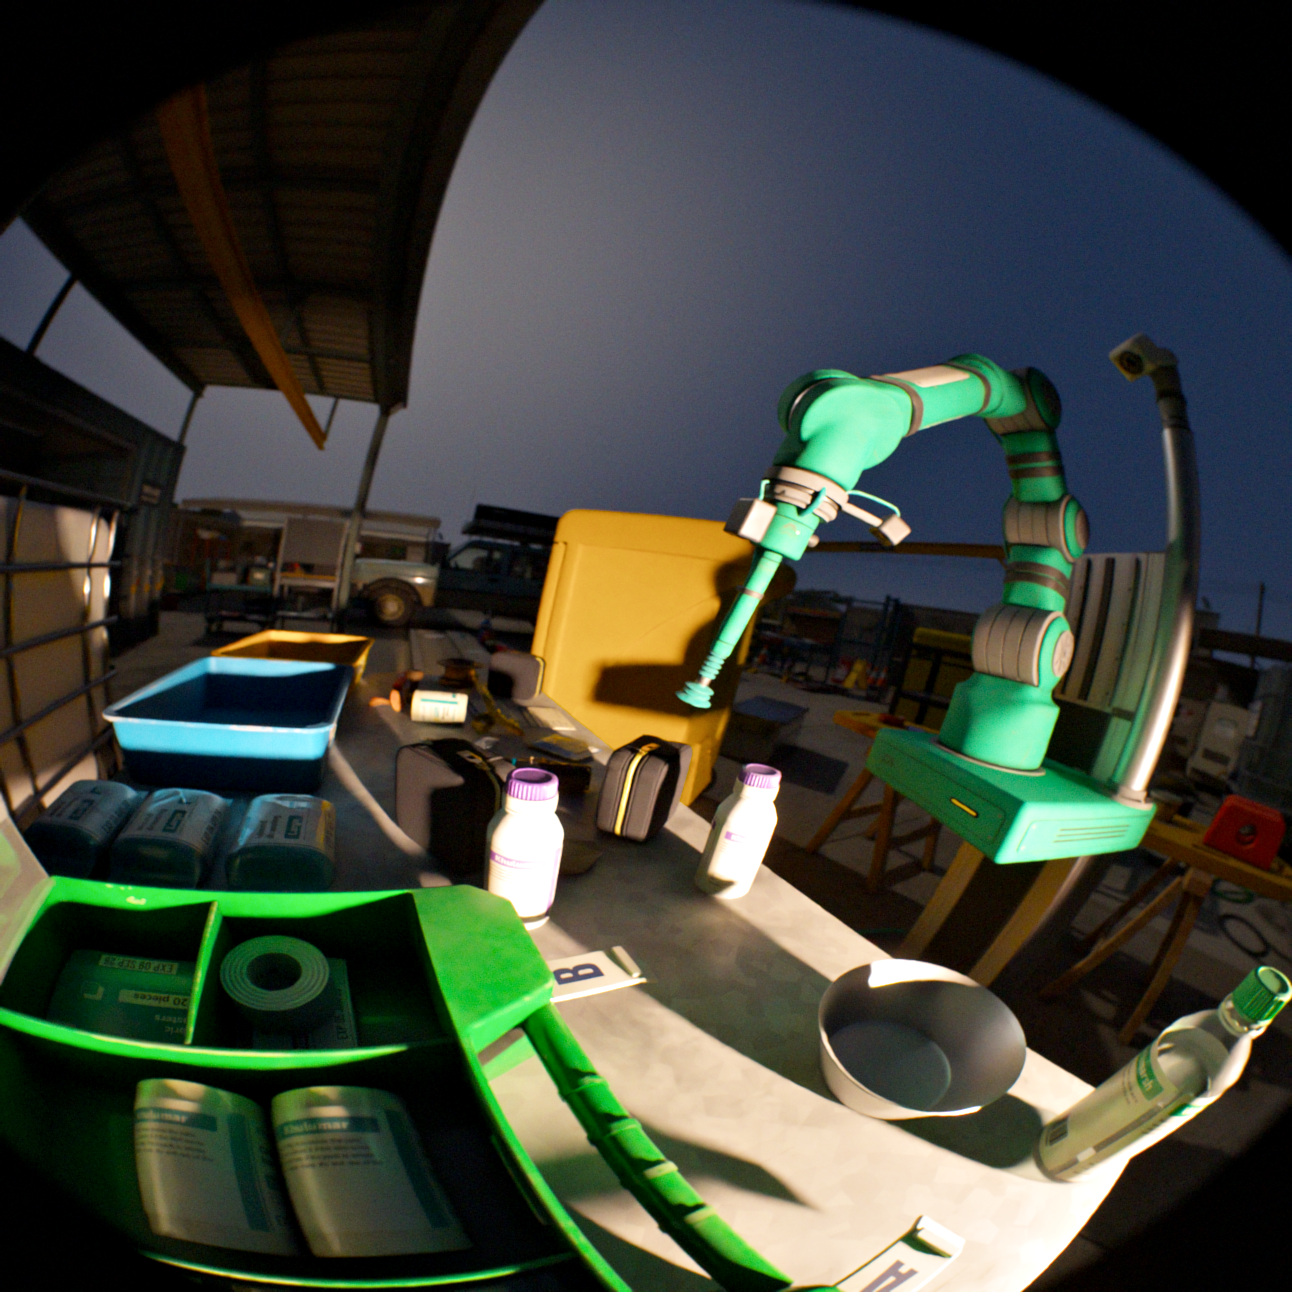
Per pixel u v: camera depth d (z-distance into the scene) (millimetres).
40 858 141
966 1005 179
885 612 9629
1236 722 2773
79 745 821
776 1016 213
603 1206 83
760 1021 209
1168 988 627
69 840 161
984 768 462
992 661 506
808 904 341
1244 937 668
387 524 11828
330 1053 100
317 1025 136
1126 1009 622
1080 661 540
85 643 842
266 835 248
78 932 110
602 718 1525
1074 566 557
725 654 393
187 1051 73
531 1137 118
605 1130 97
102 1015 78
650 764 401
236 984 126
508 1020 143
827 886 1487
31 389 851
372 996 182
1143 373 270
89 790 210
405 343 2809
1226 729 2922
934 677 3145
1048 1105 101
